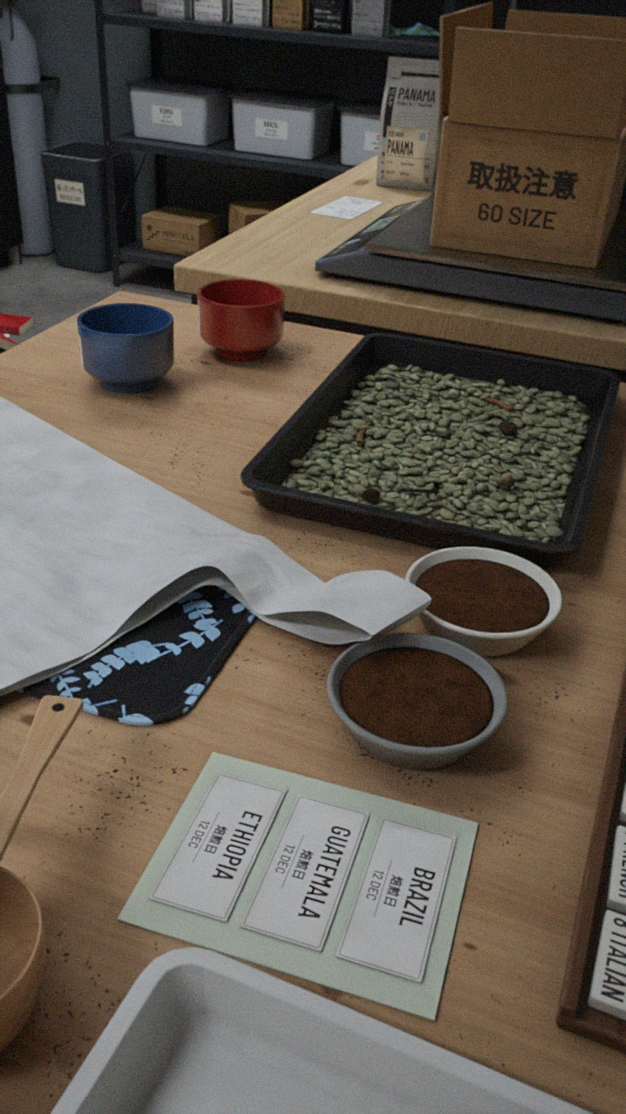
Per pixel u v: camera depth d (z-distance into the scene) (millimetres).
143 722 493
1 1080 344
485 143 956
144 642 547
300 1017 345
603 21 1093
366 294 1023
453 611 553
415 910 407
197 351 922
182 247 3651
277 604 578
